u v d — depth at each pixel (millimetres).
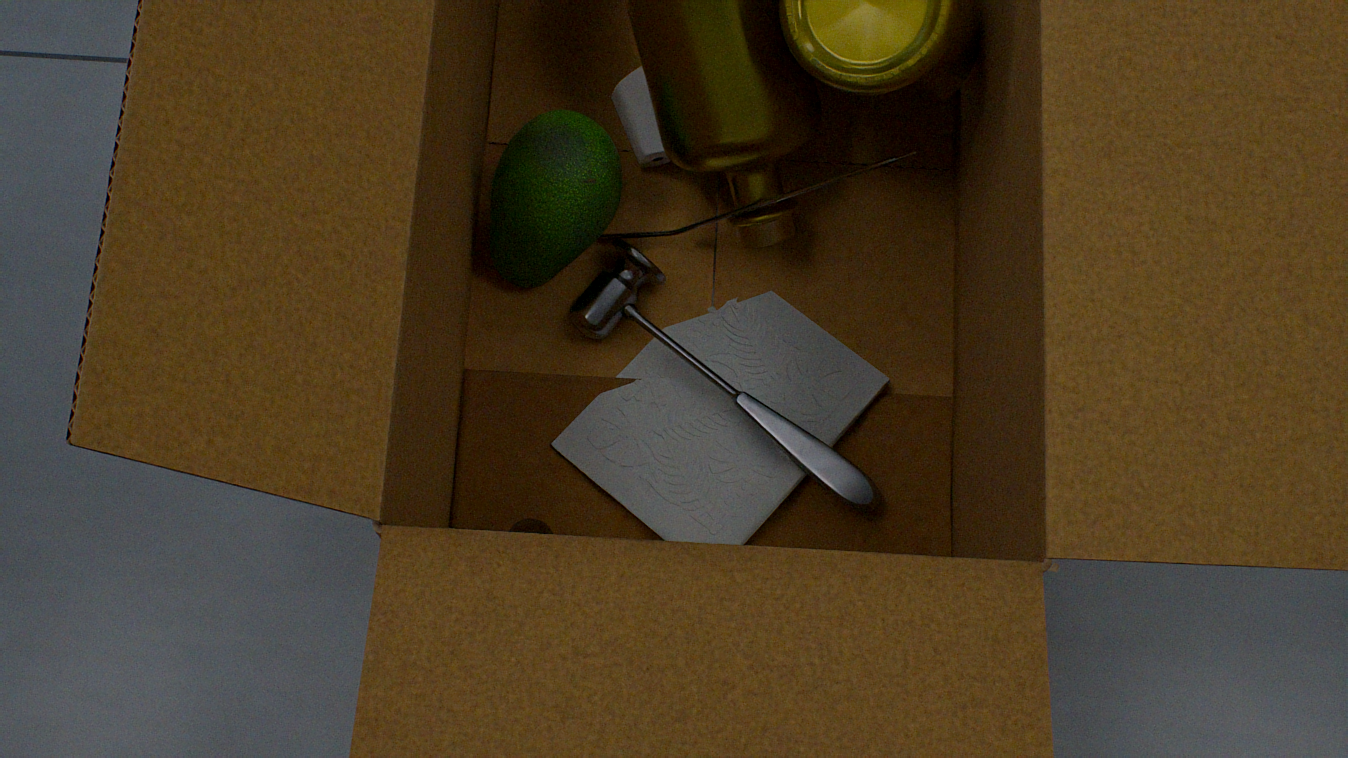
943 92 869
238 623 868
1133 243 701
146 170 613
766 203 876
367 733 623
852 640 647
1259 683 870
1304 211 701
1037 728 632
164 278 611
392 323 685
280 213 653
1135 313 692
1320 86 718
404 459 720
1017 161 767
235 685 859
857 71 795
